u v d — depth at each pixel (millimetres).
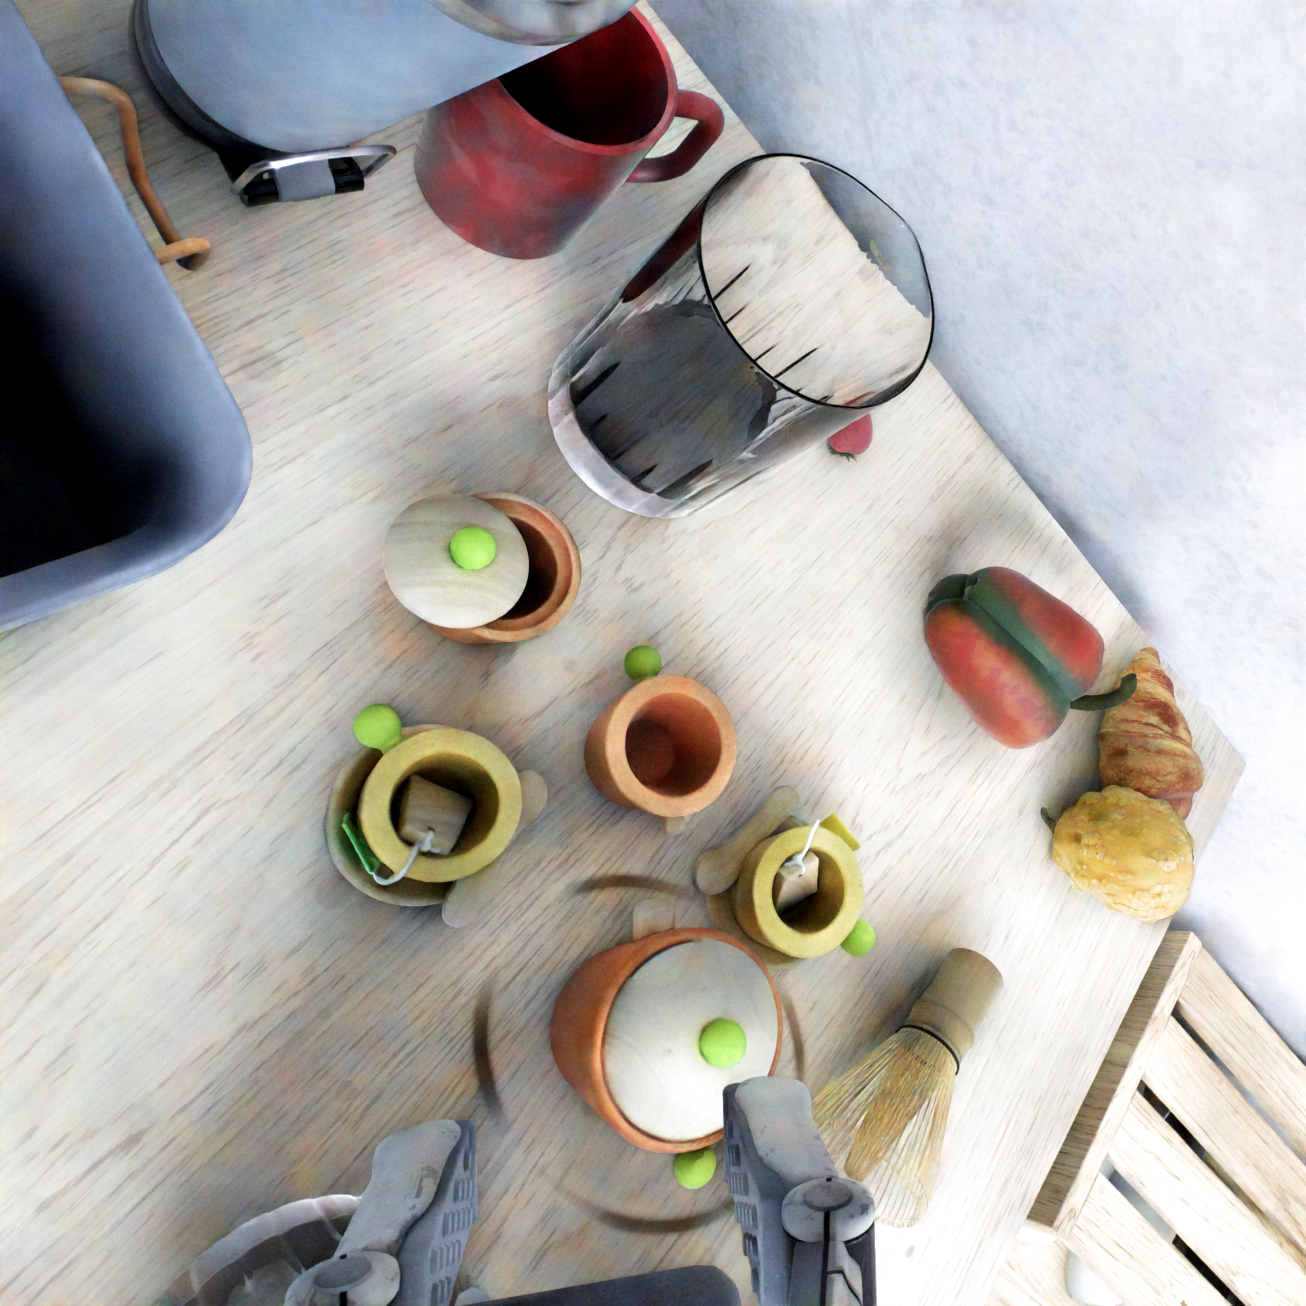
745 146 575
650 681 435
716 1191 446
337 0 278
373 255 451
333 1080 379
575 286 500
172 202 412
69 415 322
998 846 568
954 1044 483
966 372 778
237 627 393
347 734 406
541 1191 409
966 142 656
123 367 285
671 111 434
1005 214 675
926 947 529
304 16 293
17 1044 335
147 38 377
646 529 494
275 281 427
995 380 768
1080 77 592
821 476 556
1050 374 738
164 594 383
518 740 441
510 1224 400
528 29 265
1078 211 646
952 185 682
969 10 601
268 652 397
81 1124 339
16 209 288
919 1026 485
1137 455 743
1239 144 570
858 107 682
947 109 649
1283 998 1102
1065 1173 934
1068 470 787
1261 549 738
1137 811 547
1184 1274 967
